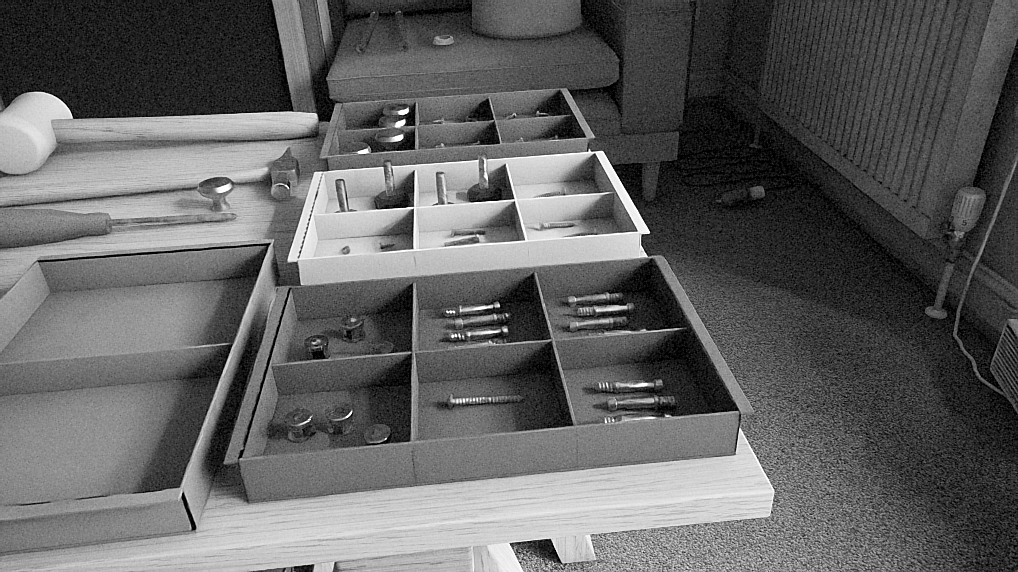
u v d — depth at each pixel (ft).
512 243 1.749
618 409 1.364
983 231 5.083
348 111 2.729
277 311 1.532
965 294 5.087
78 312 1.725
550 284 1.672
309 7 6.509
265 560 1.165
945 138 4.913
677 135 6.618
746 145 8.169
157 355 1.460
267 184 2.338
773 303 5.498
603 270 1.667
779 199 6.985
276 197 2.213
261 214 2.153
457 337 1.553
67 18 6.291
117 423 1.389
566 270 1.658
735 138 8.362
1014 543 3.653
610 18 6.613
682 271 5.940
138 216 2.172
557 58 6.227
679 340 1.458
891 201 5.516
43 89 6.550
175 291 1.788
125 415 1.407
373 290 1.637
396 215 1.969
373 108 2.732
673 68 6.310
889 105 5.485
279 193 2.207
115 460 1.306
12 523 1.122
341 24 8.611
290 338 1.572
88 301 1.764
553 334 1.574
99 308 1.736
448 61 6.185
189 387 1.471
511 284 1.662
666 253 6.199
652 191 7.000
